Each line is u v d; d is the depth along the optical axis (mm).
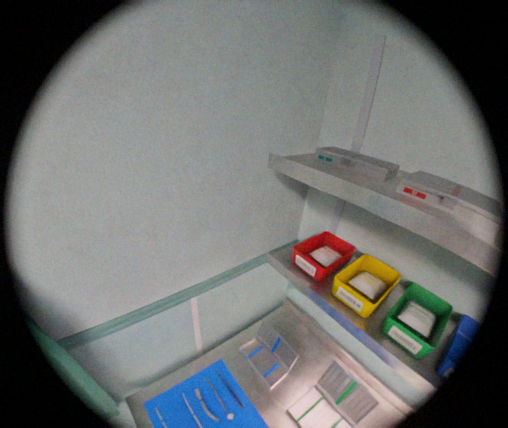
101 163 384
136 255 511
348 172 473
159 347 702
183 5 342
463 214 314
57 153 331
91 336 512
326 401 667
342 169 490
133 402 609
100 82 327
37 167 317
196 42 390
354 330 492
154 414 588
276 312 985
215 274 717
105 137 370
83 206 394
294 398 676
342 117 656
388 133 563
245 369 754
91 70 310
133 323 582
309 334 898
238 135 544
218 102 475
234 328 952
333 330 907
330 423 604
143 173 442
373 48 519
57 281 413
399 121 532
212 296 758
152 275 564
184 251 597
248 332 888
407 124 519
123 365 633
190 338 786
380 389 679
